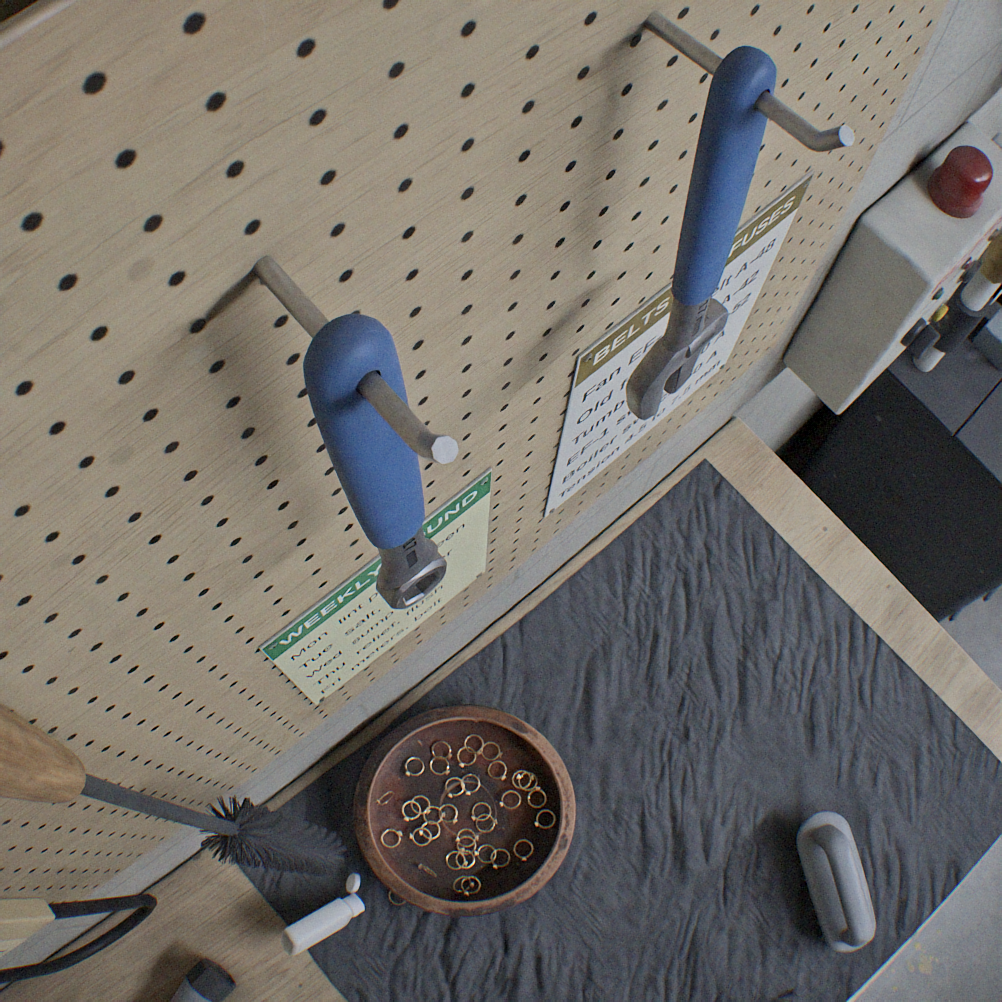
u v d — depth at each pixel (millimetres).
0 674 349
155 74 204
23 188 200
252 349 316
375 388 263
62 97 190
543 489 728
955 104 888
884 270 929
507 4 274
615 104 365
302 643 587
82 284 236
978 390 1601
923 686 1077
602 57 333
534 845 986
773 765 1039
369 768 990
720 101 313
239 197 257
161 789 629
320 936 911
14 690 367
